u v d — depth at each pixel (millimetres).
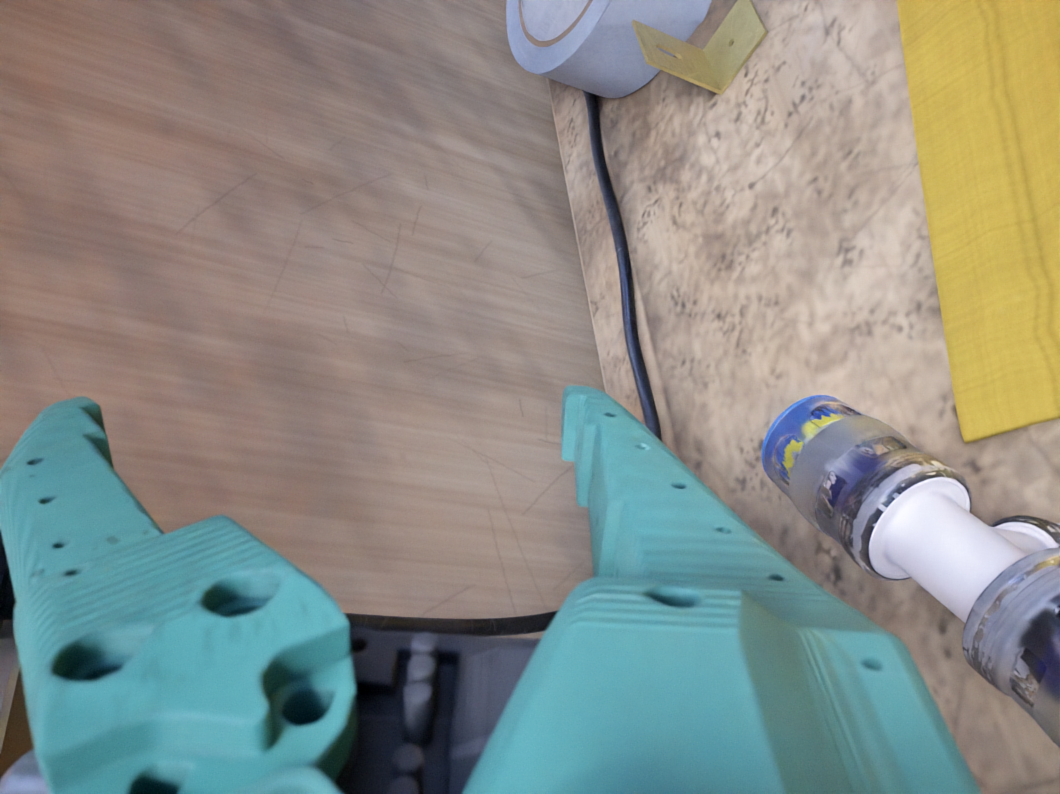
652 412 358
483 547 364
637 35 357
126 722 53
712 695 57
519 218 498
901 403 253
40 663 58
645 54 348
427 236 453
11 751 252
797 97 319
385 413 379
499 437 401
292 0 510
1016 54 237
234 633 60
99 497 98
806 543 276
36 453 106
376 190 454
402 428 379
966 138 247
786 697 61
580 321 473
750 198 332
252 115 442
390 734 65
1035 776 201
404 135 490
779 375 300
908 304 257
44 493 98
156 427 326
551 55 409
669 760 53
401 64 526
